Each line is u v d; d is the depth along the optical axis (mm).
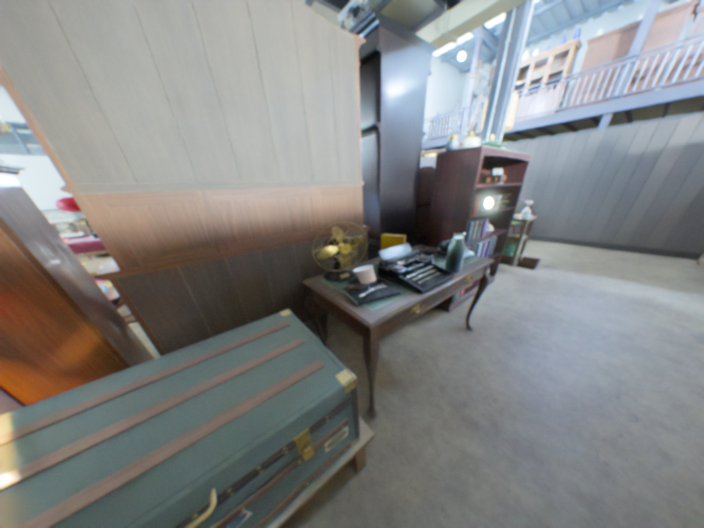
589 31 6710
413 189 1769
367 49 1242
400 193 1688
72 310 824
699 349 1374
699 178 2609
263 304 1288
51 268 778
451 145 1441
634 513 715
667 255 2965
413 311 951
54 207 3839
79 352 877
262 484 498
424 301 989
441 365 1334
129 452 443
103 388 596
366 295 940
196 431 472
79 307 834
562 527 692
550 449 894
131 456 436
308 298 1192
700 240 2737
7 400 759
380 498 774
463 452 897
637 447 889
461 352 1430
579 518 709
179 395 558
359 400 1135
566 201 3572
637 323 1642
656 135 2739
